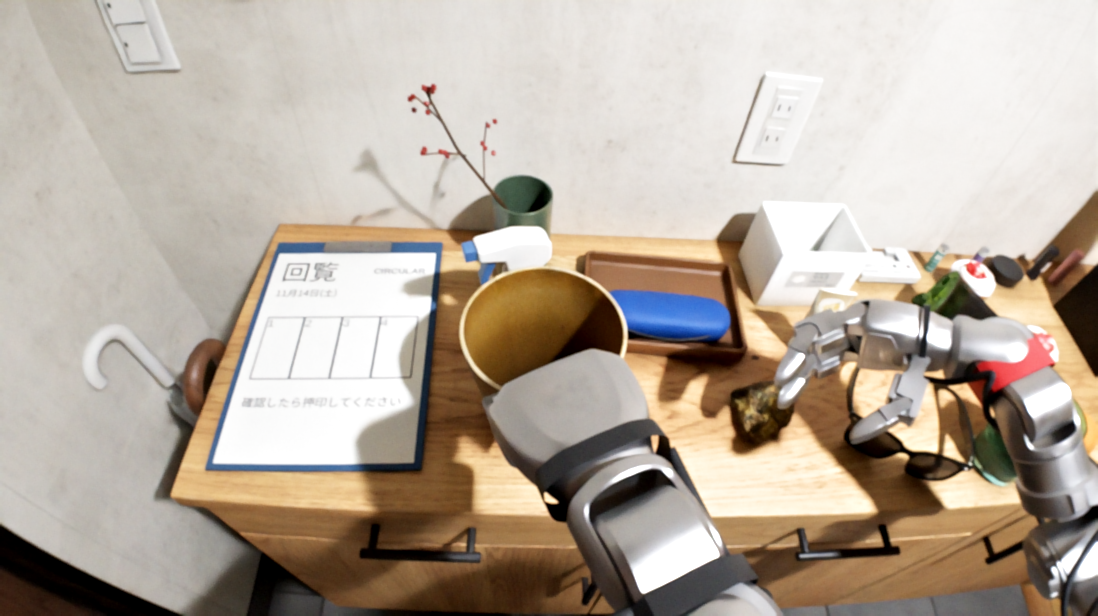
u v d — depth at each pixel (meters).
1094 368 0.682
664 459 0.270
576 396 0.301
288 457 0.555
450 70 0.599
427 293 0.701
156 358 0.760
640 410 0.293
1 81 0.487
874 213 0.759
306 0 0.533
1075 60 0.557
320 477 0.548
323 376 0.617
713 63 0.592
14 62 0.502
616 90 0.618
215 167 0.693
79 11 0.518
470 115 0.643
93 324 0.673
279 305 0.675
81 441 0.649
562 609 1.019
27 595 0.610
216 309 0.926
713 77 0.605
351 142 0.670
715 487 0.566
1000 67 0.577
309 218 0.766
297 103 0.626
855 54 0.578
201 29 0.549
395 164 0.696
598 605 0.990
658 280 0.735
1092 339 0.688
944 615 1.249
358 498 0.538
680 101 0.629
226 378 0.611
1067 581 0.350
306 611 1.197
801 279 0.684
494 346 0.567
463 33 0.566
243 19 0.544
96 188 0.666
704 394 0.636
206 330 0.958
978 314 0.637
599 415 0.289
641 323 0.644
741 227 0.783
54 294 0.602
